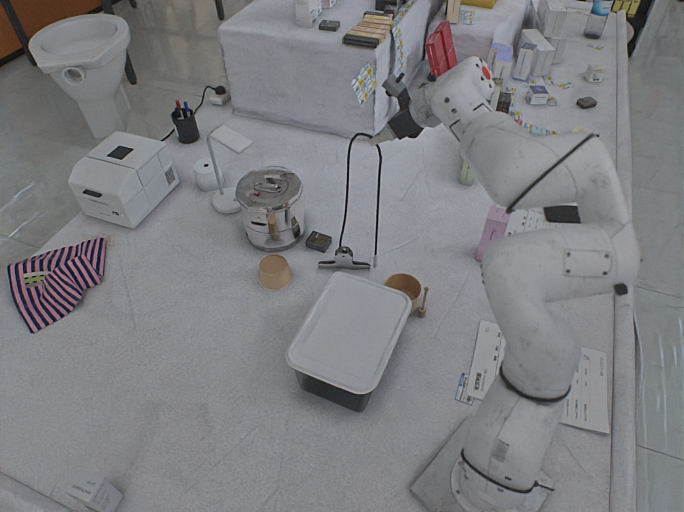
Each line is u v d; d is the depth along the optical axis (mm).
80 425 1028
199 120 1843
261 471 959
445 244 1378
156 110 3347
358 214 1469
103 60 2693
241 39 1632
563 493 922
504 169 549
